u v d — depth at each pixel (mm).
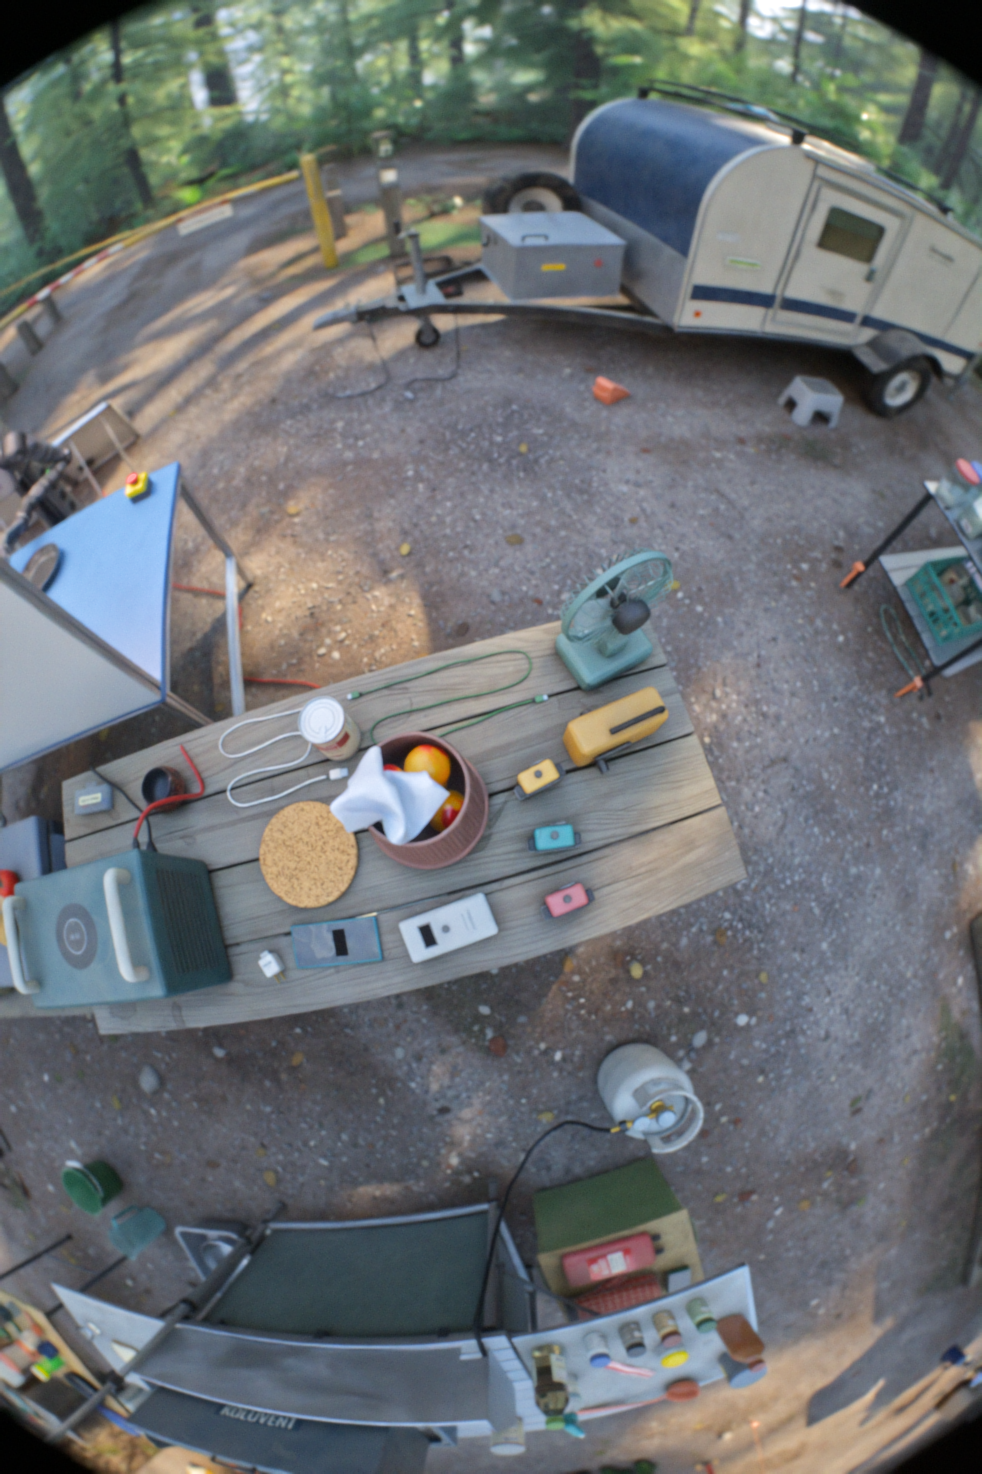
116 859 618
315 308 2611
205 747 895
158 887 647
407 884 828
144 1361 321
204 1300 642
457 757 703
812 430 2210
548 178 1646
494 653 932
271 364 2400
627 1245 900
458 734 895
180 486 1286
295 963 791
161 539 1162
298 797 868
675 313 1805
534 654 934
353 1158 1344
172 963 614
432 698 913
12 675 716
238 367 2418
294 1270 878
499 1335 565
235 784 875
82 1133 1285
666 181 1233
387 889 826
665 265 1644
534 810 859
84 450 1983
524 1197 1305
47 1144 1239
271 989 778
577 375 2274
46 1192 1143
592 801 862
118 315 3059
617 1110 1122
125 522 1192
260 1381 375
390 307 1993
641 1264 874
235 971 785
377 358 2347
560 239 1645
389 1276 861
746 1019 1456
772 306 1707
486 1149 1359
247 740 898
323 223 2392
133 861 617
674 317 1829
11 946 529
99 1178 1131
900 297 1482
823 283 1510
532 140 5107
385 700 914
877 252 1220
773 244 1326
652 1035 1462
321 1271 882
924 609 1536
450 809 748
